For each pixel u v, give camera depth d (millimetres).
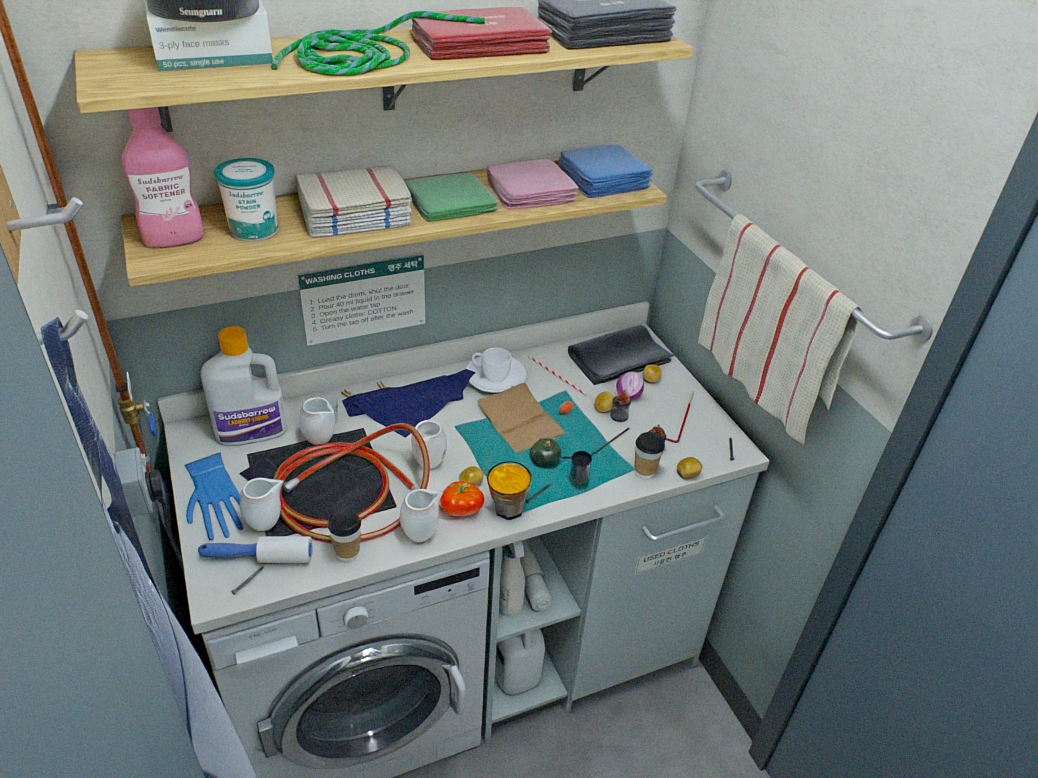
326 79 1438
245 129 1680
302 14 1592
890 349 1610
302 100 1688
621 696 2504
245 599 1634
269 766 1998
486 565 1839
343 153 1788
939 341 1462
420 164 1873
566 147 1992
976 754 1601
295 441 1984
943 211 1435
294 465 1895
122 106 1338
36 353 434
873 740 1877
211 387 1846
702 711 2479
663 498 1936
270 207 1613
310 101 1696
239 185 1547
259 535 1759
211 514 1797
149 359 1908
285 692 1828
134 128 1471
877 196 1562
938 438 1524
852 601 1843
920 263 1502
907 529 1643
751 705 2376
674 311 2316
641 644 2339
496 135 1902
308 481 1884
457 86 1796
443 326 2176
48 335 778
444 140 1860
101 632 443
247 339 1974
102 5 1460
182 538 1743
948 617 1593
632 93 1972
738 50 1841
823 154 1668
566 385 2198
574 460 1864
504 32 1552
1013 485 1398
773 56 1742
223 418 1903
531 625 2105
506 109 1872
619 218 2183
